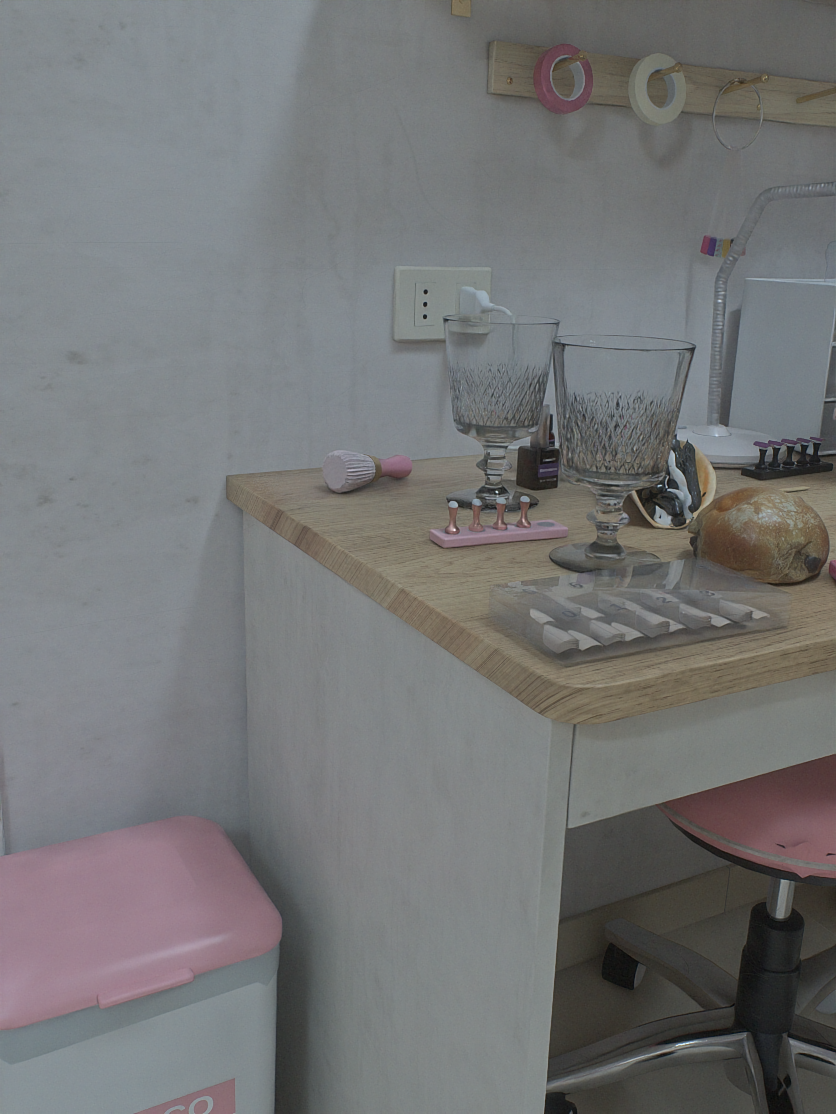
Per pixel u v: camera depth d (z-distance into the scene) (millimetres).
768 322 1316
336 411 1150
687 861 1625
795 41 1307
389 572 809
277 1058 1219
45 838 1123
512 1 1119
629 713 633
